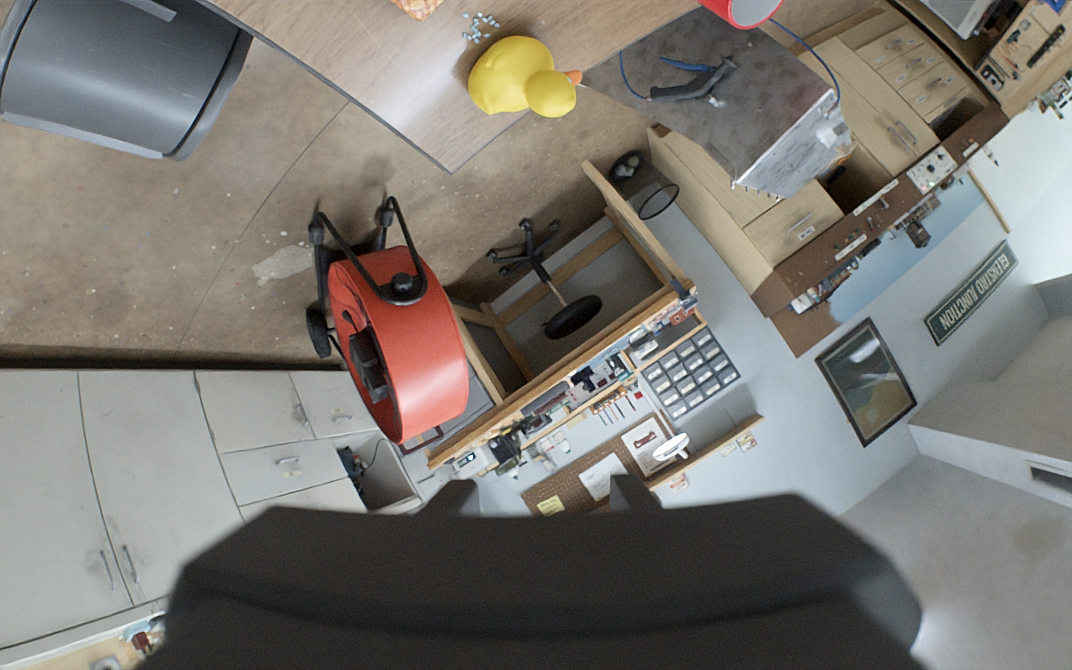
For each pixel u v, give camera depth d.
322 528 0.050
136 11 0.154
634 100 0.634
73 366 0.741
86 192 0.477
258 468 1.220
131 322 0.872
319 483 1.434
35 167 0.317
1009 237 1.394
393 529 0.052
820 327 1.923
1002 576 0.661
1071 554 0.438
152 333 0.979
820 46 1.314
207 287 1.028
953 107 1.113
